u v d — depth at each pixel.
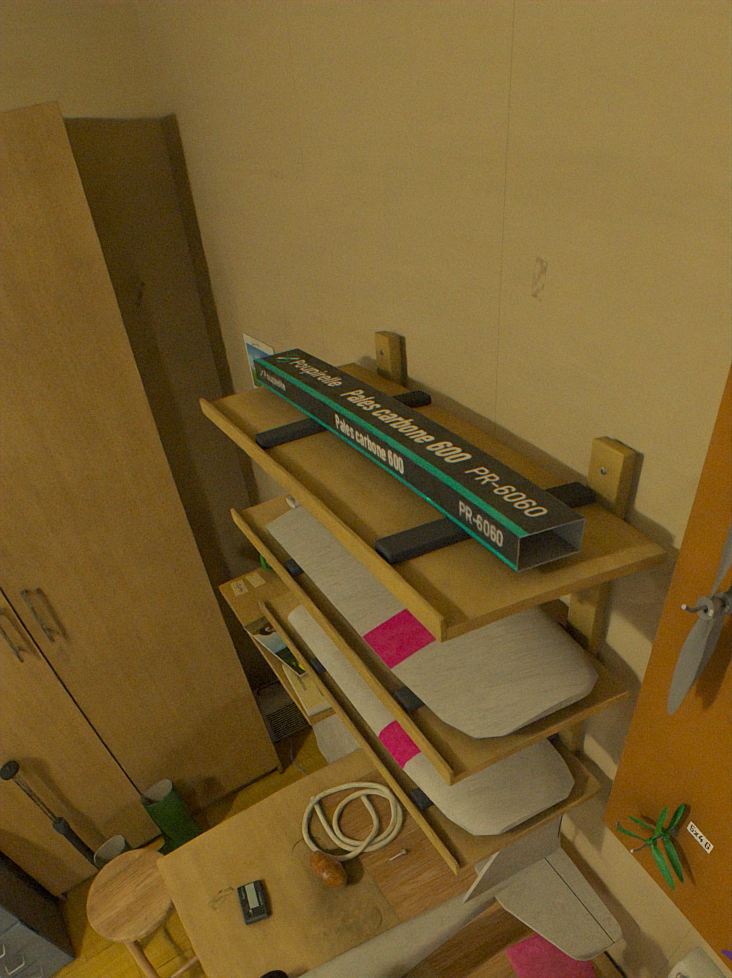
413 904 1.191
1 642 1.163
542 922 0.980
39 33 0.417
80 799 1.694
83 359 0.816
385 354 0.625
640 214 0.309
